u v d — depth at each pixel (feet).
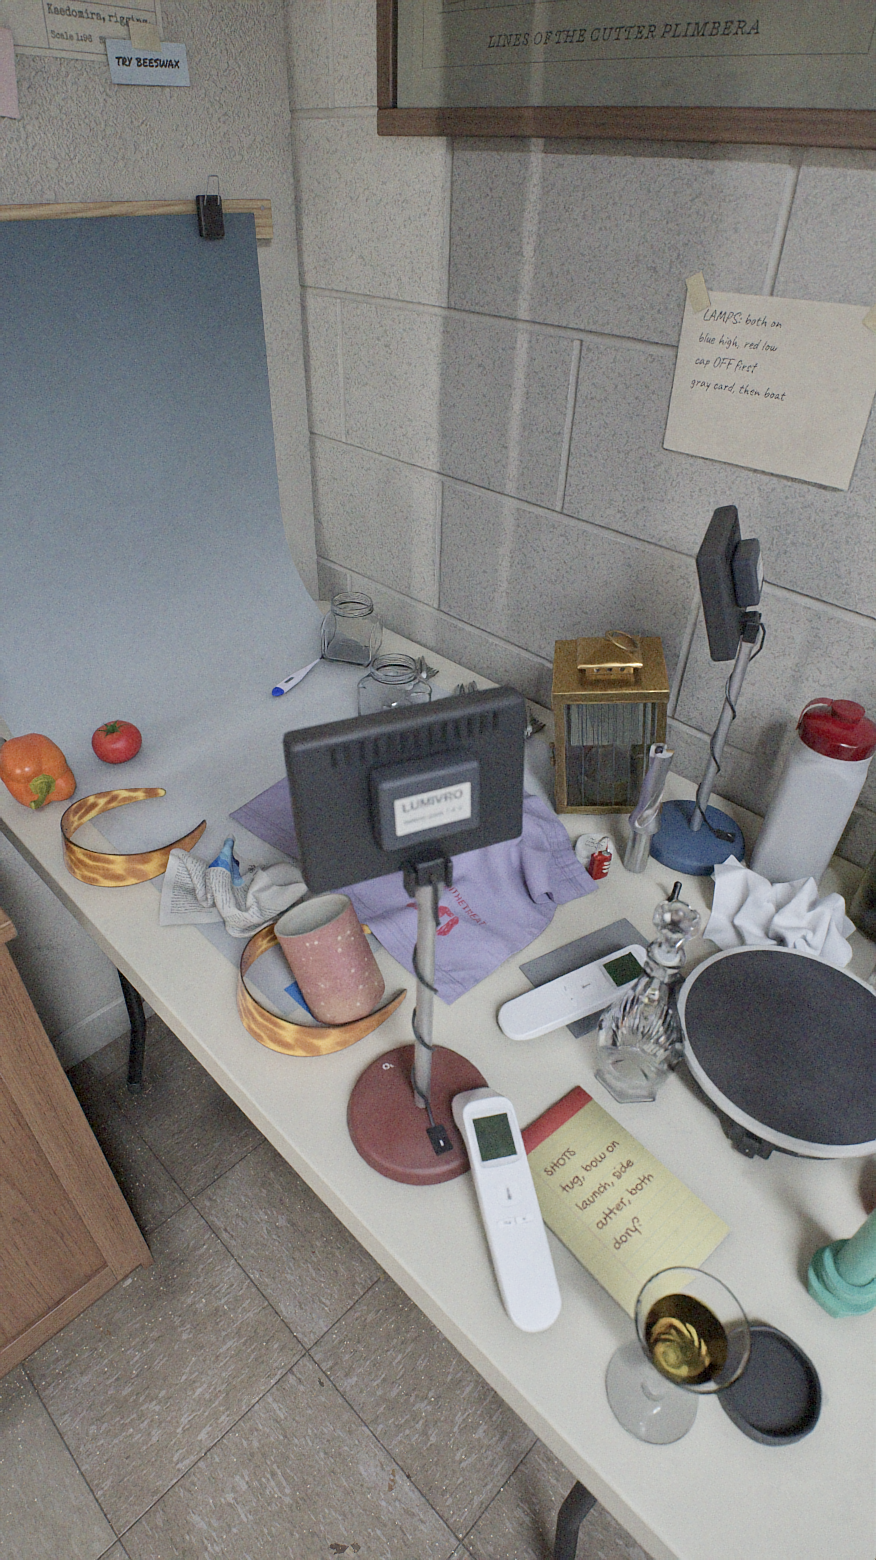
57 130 2.773
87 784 3.160
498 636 3.793
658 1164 1.992
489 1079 2.194
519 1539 3.194
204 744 3.394
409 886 1.544
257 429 3.810
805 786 2.545
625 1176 1.966
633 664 2.759
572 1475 3.371
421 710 1.458
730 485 2.701
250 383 3.677
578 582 3.329
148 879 2.751
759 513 2.672
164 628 3.776
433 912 1.616
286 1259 4.054
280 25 3.133
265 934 2.462
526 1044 2.285
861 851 2.931
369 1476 3.353
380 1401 3.576
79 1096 4.732
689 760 3.314
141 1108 4.687
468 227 2.971
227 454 3.754
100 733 3.195
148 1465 3.353
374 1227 1.875
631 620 3.224
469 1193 1.945
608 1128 2.066
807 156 2.137
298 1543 3.165
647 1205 1.910
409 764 1.441
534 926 2.627
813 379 2.369
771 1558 1.406
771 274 2.342
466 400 3.331
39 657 3.434
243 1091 2.149
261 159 3.333
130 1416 3.492
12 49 2.559
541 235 2.784
